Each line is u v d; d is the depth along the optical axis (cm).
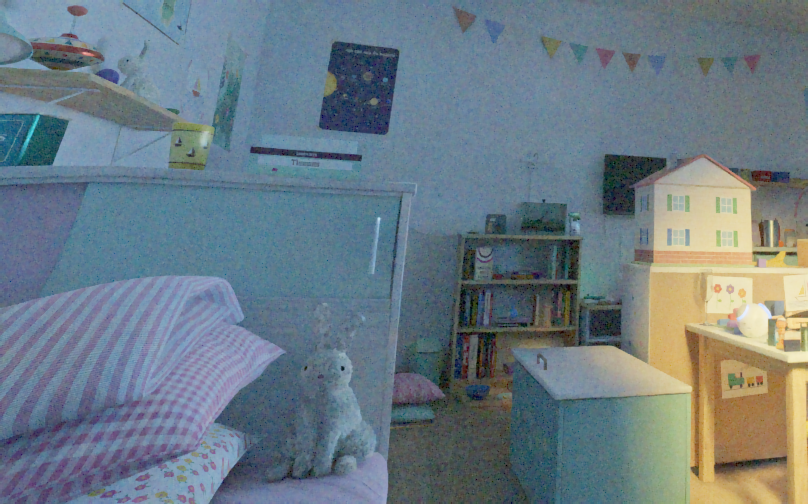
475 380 371.1
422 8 444.1
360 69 420.9
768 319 207.2
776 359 203.6
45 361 63.6
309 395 91.4
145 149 238.4
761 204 495.0
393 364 107.9
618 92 477.6
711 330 238.8
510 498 216.9
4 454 63.9
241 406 99.3
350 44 422.6
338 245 109.9
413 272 402.6
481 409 333.7
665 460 190.4
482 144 435.5
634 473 186.5
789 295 277.3
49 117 105.7
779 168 507.9
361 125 412.9
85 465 63.7
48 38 158.1
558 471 179.9
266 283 104.8
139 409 66.5
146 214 101.5
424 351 371.1
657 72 489.8
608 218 450.6
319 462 88.5
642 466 187.8
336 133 406.9
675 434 193.3
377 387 106.2
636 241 285.4
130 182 101.5
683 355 255.8
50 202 99.9
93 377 63.8
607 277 442.2
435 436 283.4
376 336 108.1
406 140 420.0
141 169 102.0
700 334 253.0
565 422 183.8
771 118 516.5
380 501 83.1
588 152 458.8
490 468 245.7
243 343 84.8
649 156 473.7
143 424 65.6
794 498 183.7
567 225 441.5
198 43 284.1
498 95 447.0
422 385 306.4
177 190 103.6
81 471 63.5
